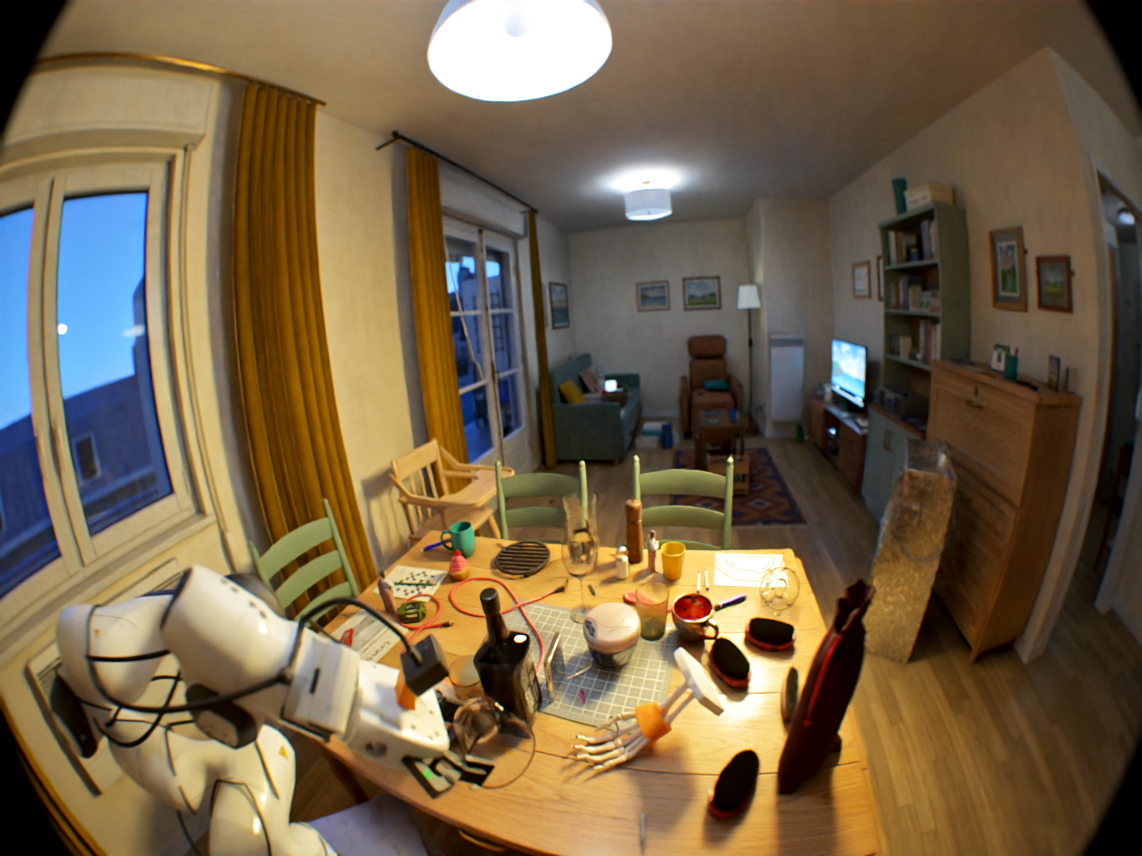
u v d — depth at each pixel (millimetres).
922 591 1152
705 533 2682
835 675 377
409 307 2256
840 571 1974
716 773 493
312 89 1180
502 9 579
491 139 2246
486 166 2687
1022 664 783
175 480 893
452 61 606
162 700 589
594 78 1664
